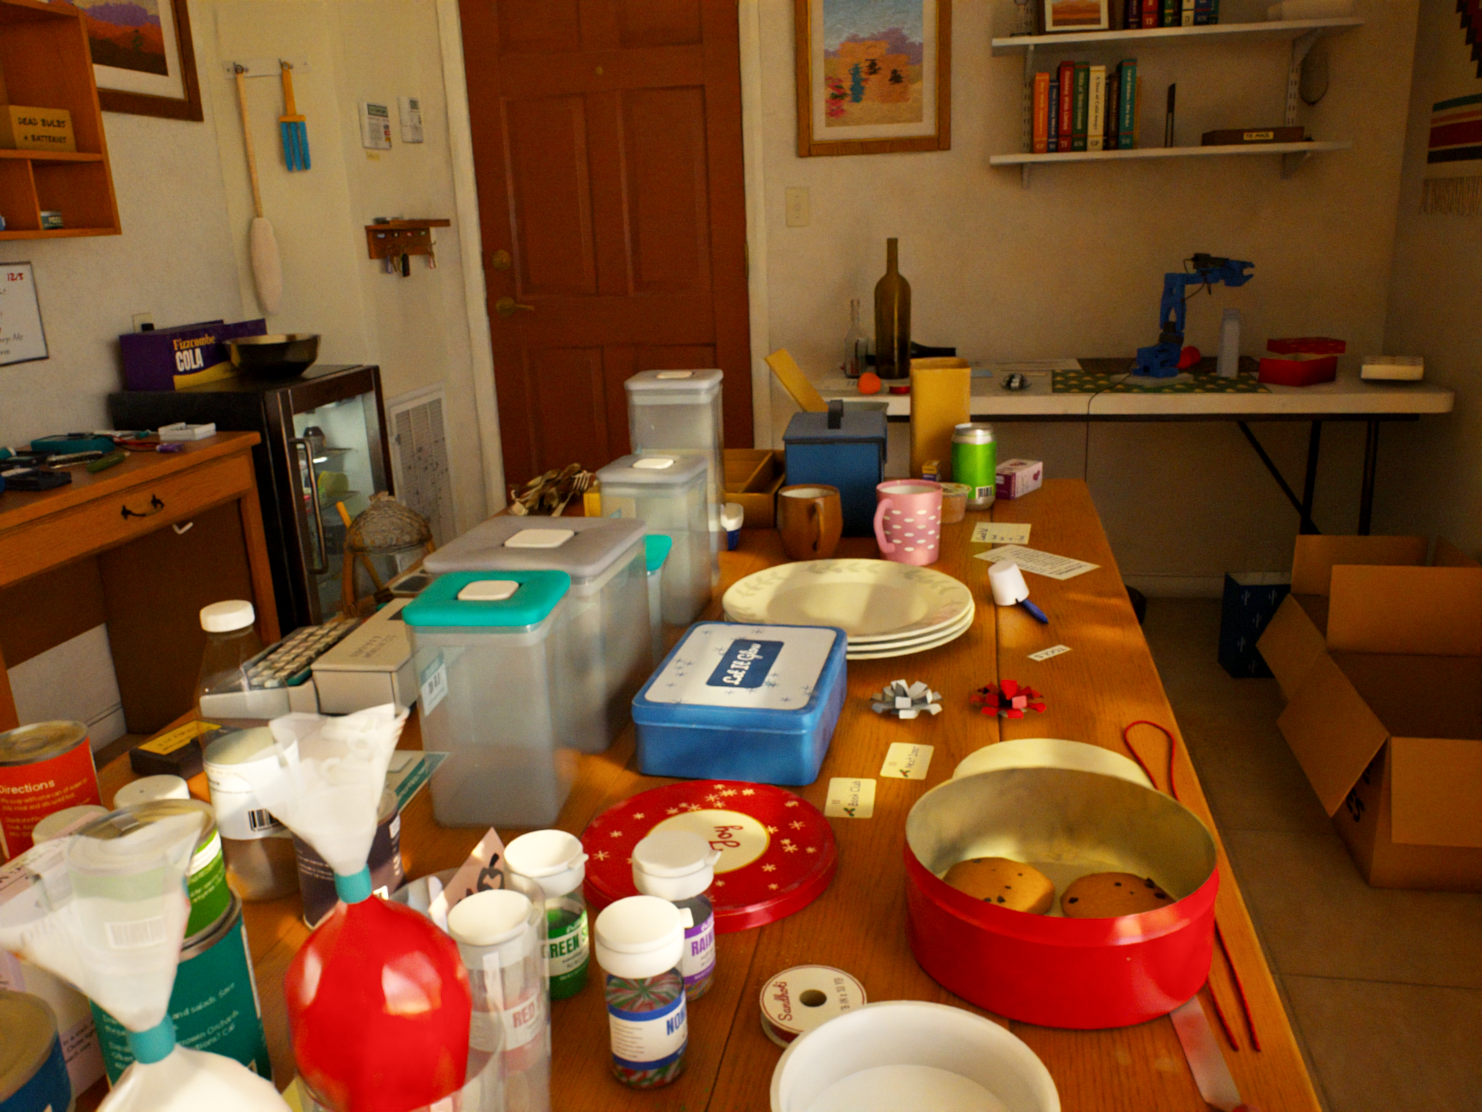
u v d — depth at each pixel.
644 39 3.431
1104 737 0.987
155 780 0.776
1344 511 3.414
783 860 0.795
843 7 3.278
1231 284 3.027
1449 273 2.805
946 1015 0.573
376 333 3.357
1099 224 3.323
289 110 3.109
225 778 0.763
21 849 0.809
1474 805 1.934
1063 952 0.625
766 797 0.881
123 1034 0.556
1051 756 0.954
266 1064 0.612
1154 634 3.284
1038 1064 0.536
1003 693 1.047
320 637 1.201
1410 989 1.784
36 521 2.010
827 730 0.981
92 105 2.464
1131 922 0.621
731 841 0.822
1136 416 2.816
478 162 3.621
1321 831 2.238
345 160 3.173
